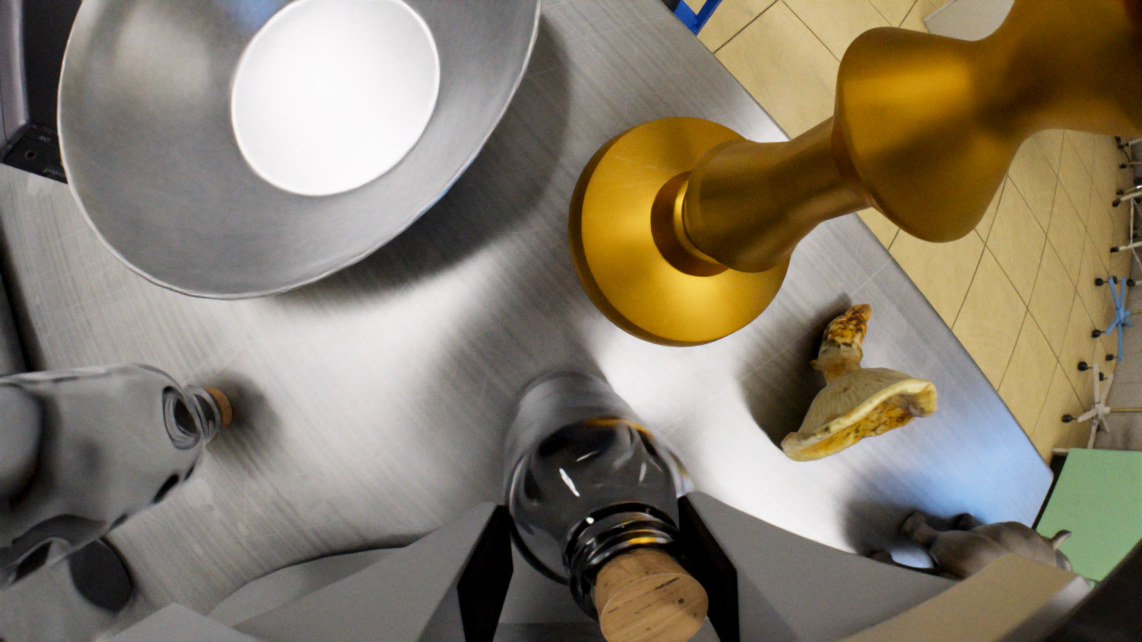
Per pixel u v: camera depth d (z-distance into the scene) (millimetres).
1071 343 1314
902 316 172
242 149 124
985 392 167
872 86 56
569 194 156
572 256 145
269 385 101
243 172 118
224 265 79
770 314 157
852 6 1590
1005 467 152
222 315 103
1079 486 813
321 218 112
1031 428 1098
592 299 141
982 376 171
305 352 110
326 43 147
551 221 150
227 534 70
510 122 160
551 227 150
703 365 144
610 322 142
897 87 54
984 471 149
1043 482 152
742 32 1370
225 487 78
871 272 176
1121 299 1412
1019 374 1176
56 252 79
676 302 136
